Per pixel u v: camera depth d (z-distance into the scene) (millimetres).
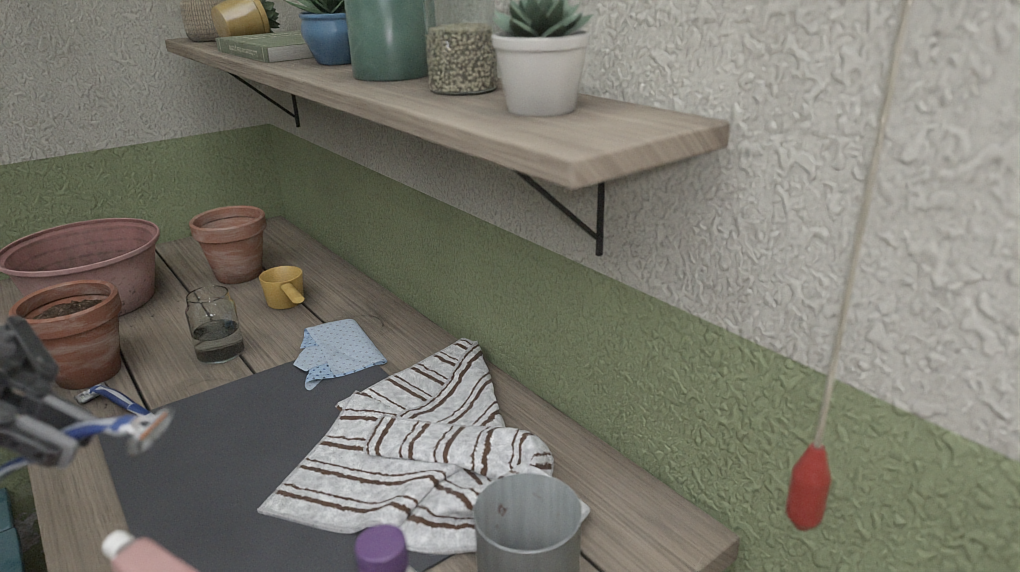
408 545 655
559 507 596
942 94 434
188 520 698
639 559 644
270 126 1475
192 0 1161
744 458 654
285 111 1274
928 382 493
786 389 593
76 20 1214
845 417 554
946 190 448
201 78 1366
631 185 672
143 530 687
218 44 1046
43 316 913
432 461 732
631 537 668
